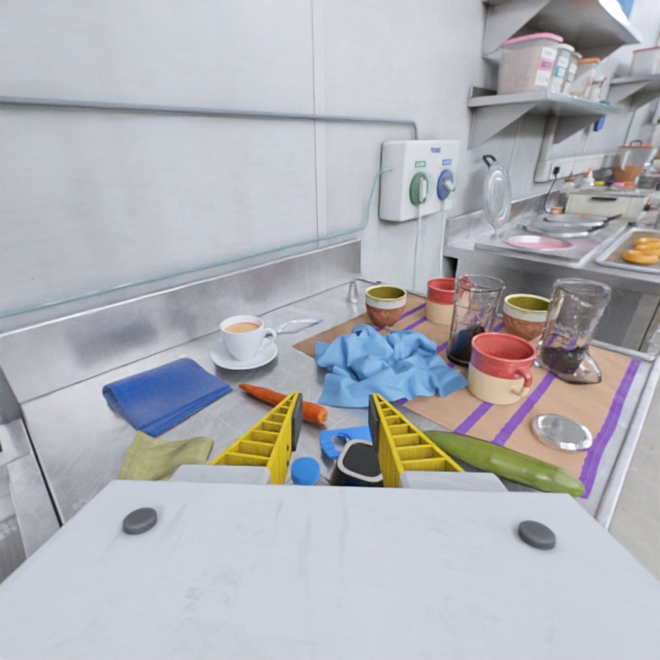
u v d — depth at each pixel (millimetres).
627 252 1139
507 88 1178
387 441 131
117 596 55
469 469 439
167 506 76
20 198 514
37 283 558
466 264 1406
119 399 549
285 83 746
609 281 1089
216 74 646
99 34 519
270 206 813
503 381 522
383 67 921
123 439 497
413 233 1259
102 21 517
